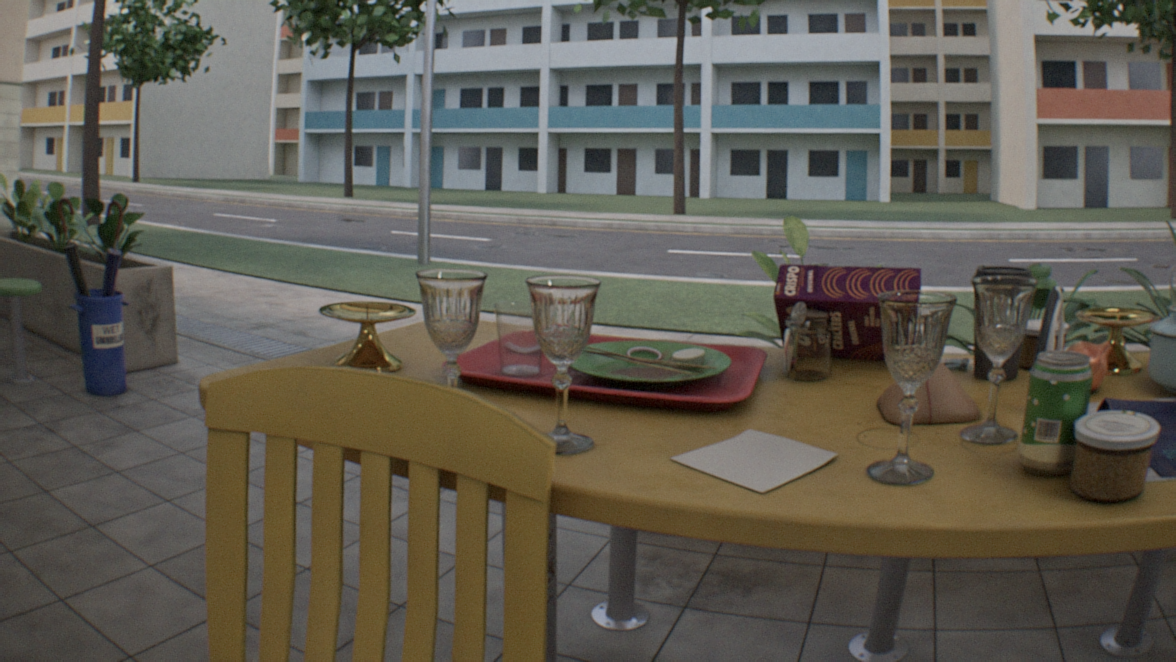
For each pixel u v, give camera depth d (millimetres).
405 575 1656
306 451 2438
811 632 1413
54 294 3247
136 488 1861
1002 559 1620
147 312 3165
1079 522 479
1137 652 1034
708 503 604
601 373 1006
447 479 687
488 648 1362
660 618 1516
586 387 895
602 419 842
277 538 669
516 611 589
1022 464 607
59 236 3502
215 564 652
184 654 1124
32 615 1058
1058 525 484
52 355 3032
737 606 1559
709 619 1504
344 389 700
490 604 1555
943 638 1304
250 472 2170
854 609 1494
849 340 1078
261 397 699
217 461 680
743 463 694
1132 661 1015
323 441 690
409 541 652
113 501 1733
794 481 646
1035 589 1428
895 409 799
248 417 693
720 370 955
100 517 1614
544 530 593
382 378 695
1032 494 550
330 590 653
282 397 700
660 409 884
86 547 1431
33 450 1913
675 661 1332
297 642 1276
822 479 646
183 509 1801
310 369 708
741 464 692
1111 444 497
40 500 1594
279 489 681
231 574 653
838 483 633
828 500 596
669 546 1900
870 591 1571
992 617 1348
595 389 889
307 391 702
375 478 676
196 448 2288
